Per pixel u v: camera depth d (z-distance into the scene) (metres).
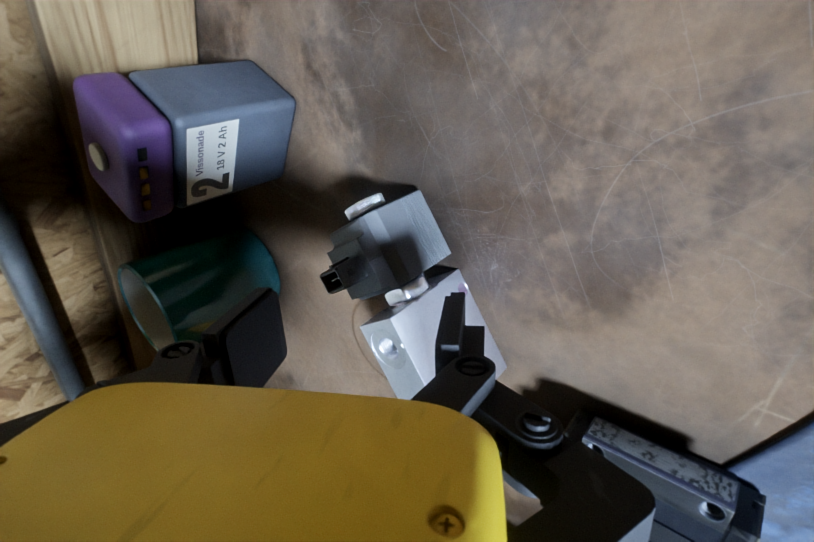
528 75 0.178
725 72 0.140
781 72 0.132
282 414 0.089
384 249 0.209
